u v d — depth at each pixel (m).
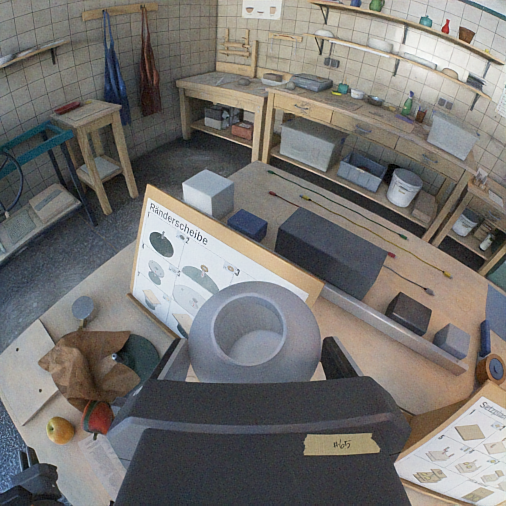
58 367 0.524
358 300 0.702
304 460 0.062
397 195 2.058
